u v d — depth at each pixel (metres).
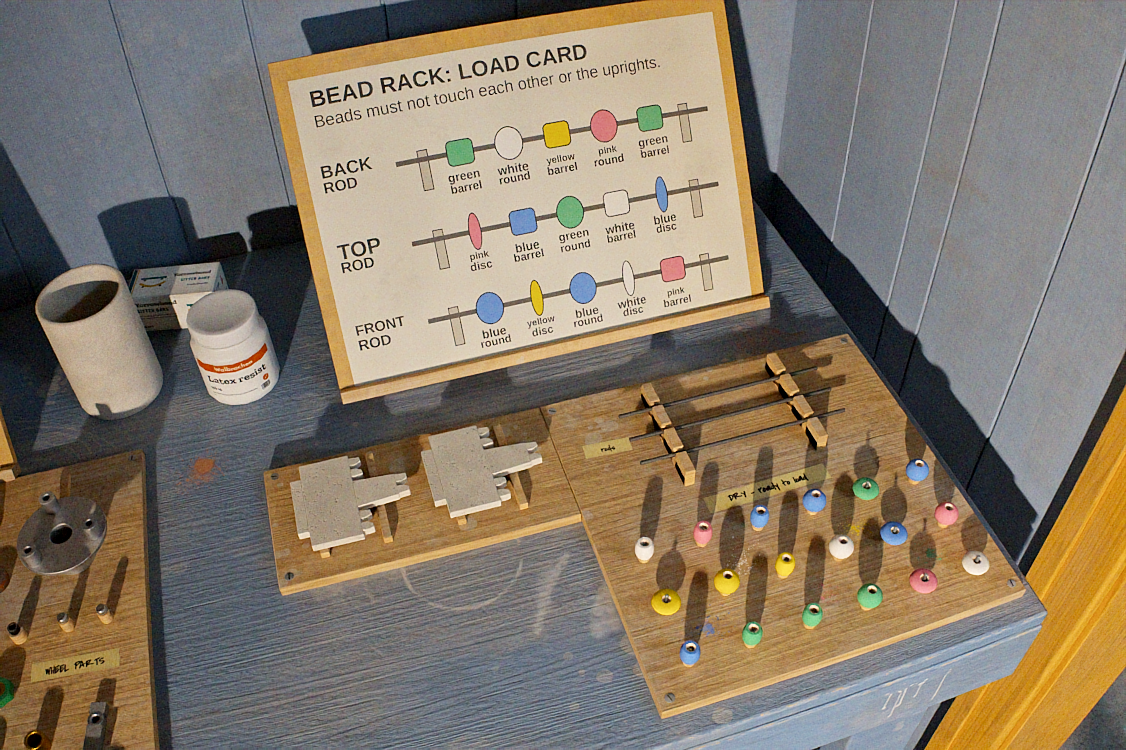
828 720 0.803
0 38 0.910
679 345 1.049
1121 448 0.767
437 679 0.785
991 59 0.847
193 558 0.868
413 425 0.977
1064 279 0.825
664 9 0.981
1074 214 0.796
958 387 1.028
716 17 0.996
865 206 1.131
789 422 0.934
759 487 0.900
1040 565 0.911
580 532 0.885
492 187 0.980
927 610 0.805
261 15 0.988
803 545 0.855
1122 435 0.763
